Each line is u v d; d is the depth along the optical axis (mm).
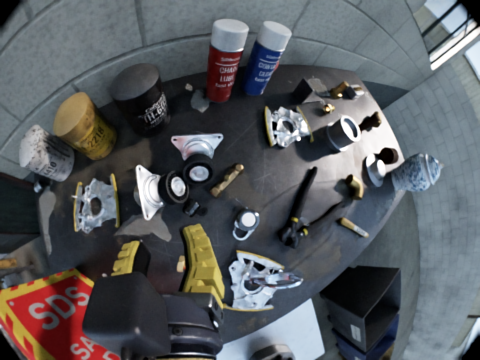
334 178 402
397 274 761
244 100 394
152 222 286
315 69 515
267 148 375
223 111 373
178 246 288
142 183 238
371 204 421
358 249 374
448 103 773
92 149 236
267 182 356
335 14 258
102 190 265
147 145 317
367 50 447
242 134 369
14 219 276
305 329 380
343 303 840
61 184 242
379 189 447
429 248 1527
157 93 232
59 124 146
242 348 329
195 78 381
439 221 1335
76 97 160
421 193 1717
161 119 294
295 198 362
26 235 490
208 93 351
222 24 188
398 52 443
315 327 387
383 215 428
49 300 78
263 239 326
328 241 357
